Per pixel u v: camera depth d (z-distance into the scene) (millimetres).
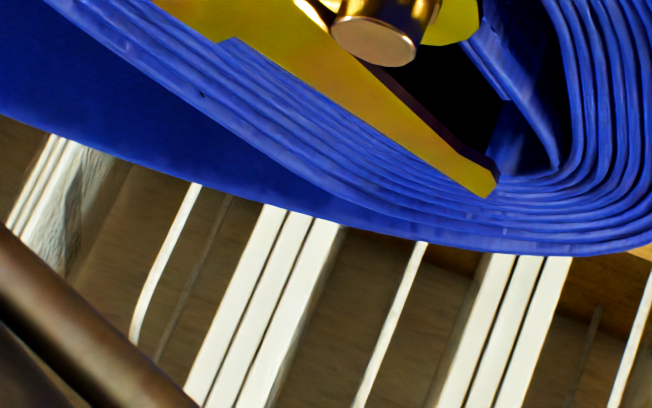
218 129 233
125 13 198
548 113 194
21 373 51
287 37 182
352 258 1886
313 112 208
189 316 1836
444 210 218
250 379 1439
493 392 1499
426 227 225
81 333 51
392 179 216
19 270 51
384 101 188
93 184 1664
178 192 1893
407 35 166
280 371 1509
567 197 206
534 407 1841
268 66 201
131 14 198
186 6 183
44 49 232
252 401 1431
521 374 1502
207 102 208
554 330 1881
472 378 1560
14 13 232
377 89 186
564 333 1881
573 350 1874
